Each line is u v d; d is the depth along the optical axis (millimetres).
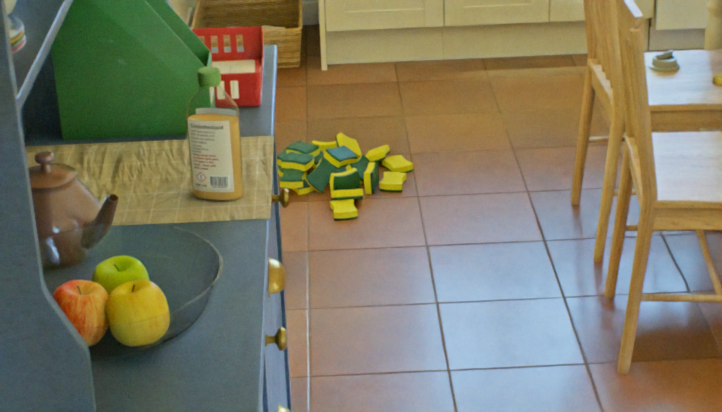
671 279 3869
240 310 1877
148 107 2405
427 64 5459
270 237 2437
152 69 2377
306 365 3533
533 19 5383
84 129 2417
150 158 2338
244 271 1975
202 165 2156
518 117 4948
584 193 4377
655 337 3600
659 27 5396
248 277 1959
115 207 1934
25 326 1614
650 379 3426
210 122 2122
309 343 3629
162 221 2124
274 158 2865
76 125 2414
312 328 3694
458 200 4360
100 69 2374
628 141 3564
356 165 4479
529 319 3700
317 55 5595
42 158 1963
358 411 3342
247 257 2013
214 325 1844
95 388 1717
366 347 3600
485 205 4323
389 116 4997
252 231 2086
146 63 2372
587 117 4186
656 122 3808
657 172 3389
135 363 1766
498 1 5357
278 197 2522
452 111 5017
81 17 2336
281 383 2636
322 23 5360
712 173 3374
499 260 3999
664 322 3665
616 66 3731
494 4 5361
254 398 1687
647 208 3259
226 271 1977
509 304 3774
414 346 3597
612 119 3803
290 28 5869
